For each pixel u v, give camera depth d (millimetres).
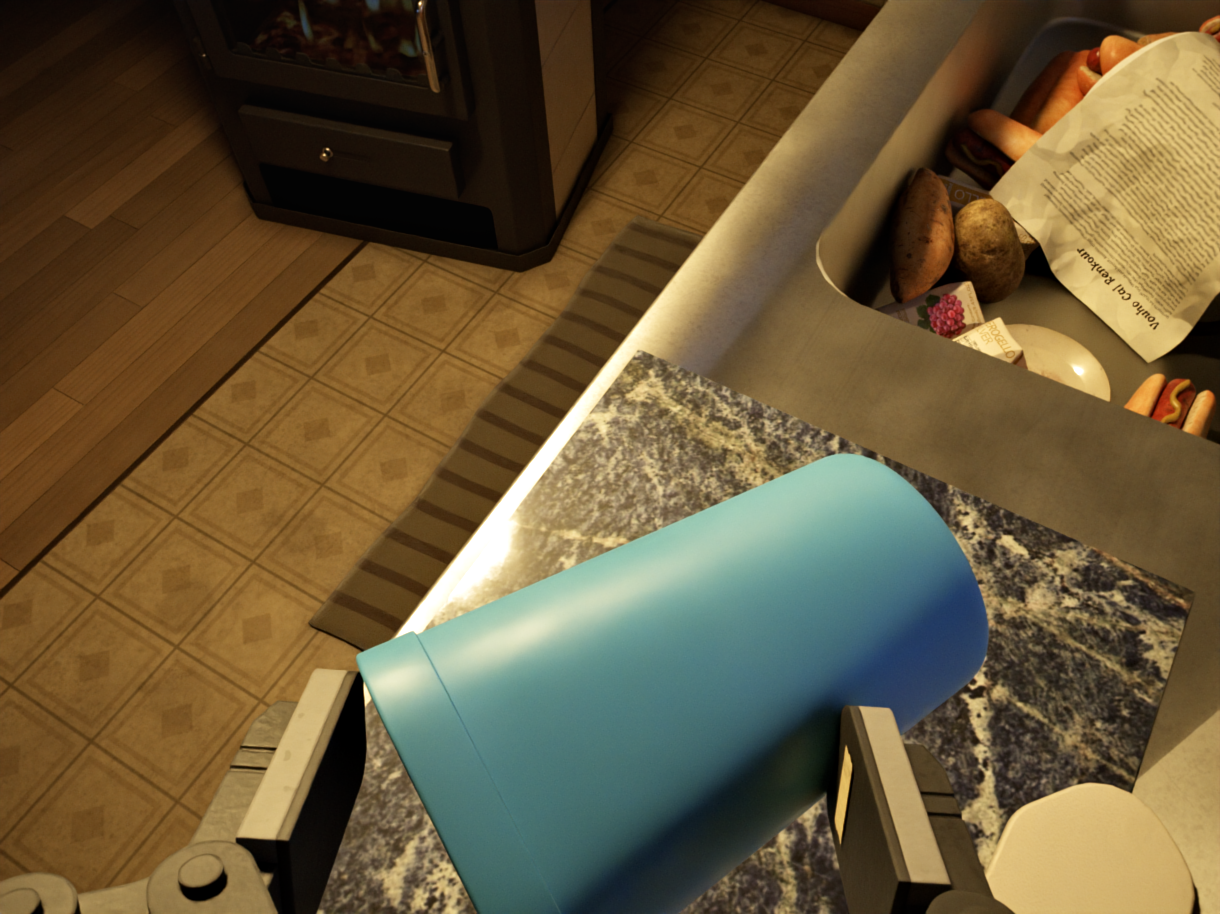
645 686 158
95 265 1821
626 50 2147
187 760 1313
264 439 1598
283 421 1617
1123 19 1099
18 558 1486
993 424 596
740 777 158
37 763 1315
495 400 1617
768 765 160
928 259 810
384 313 1742
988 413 601
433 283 1779
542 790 150
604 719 155
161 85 2111
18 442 1604
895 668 169
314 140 1640
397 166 1632
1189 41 861
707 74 2095
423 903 455
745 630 164
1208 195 808
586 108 1833
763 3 2231
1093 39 1102
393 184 1668
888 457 585
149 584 1458
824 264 721
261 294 1773
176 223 1878
